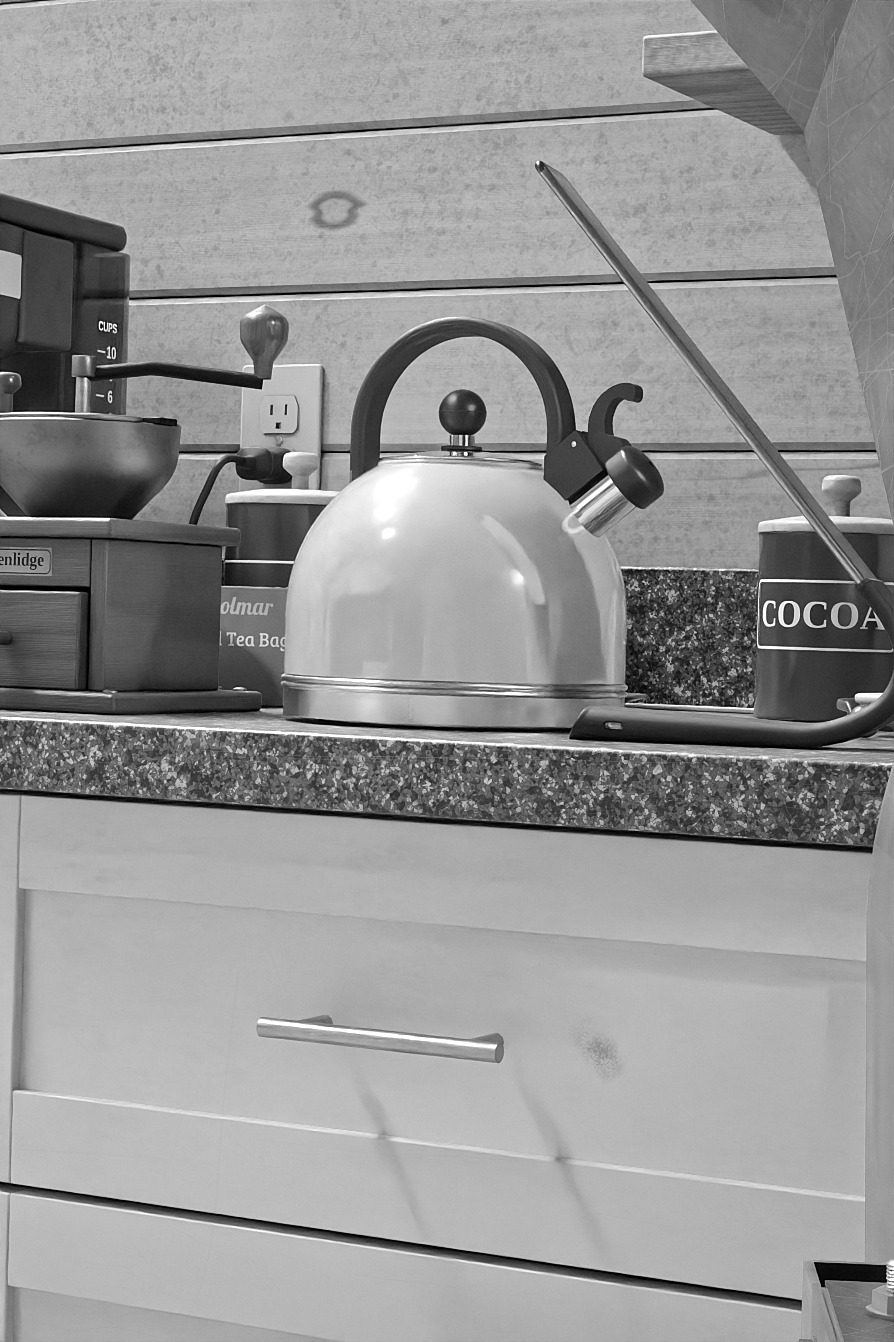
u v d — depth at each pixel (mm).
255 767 1419
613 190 2019
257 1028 1398
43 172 2252
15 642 1603
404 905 1402
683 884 1331
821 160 803
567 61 2036
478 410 1563
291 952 1440
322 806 1402
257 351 1666
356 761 1392
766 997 1319
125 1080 1488
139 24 2209
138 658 1614
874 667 1786
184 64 2189
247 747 1422
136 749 1453
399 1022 1411
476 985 1390
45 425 1607
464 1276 1386
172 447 1648
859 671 1784
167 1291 1468
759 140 1966
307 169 2138
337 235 2125
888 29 611
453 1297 1389
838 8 679
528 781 1348
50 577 1601
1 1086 1517
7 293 1951
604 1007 1358
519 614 1486
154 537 1610
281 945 1443
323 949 1431
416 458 1536
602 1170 1351
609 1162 1357
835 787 1276
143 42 2207
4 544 1616
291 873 1432
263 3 2156
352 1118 1423
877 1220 989
